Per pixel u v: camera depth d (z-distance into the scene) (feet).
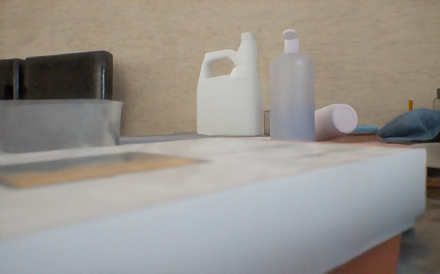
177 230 0.394
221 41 4.831
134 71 5.436
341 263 0.656
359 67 4.162
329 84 4.306
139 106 5.442
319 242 0.580
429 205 1.065
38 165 0.683
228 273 0.448
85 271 0.329
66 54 5.402
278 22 4.504
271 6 4.527
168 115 5.246
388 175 0.736
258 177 0.517
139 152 0.862
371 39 4.095
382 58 4.062
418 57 3.925
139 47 5.370
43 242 0.305
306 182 0.551
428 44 3.882
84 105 5.200
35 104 5.570
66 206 0.380
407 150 0.809
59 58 5.420
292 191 0.529
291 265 0.533
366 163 0.674
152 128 5.374
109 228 0.342
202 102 3.820
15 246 0.292
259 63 4.637
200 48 4.964
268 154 0.778
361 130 3.729
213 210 0.428
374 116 4.132
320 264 0.583
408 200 0.804
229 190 0.448
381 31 4.050
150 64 5.312
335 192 0.607
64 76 5.356
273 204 0.501
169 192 0.433
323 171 0.583
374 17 4.069
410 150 0.820
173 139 2.605
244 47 3.751
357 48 4.158
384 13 4.028
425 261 0.685
